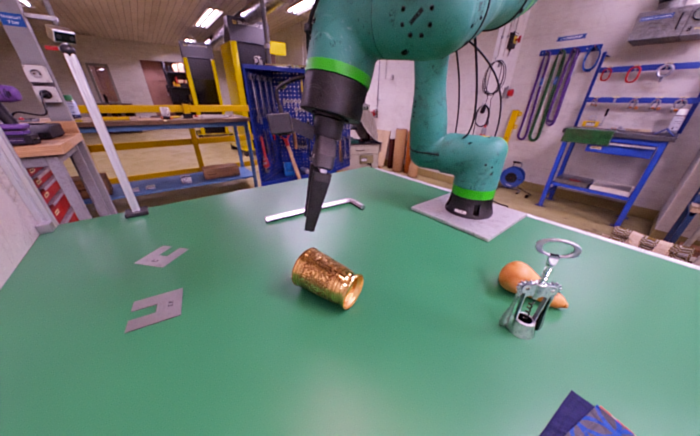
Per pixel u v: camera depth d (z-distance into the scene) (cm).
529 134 316.2
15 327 41.5
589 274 57.0
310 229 40.8
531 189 333.9
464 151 74.6
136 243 65.6
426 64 67.7
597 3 245.8
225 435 28.8
